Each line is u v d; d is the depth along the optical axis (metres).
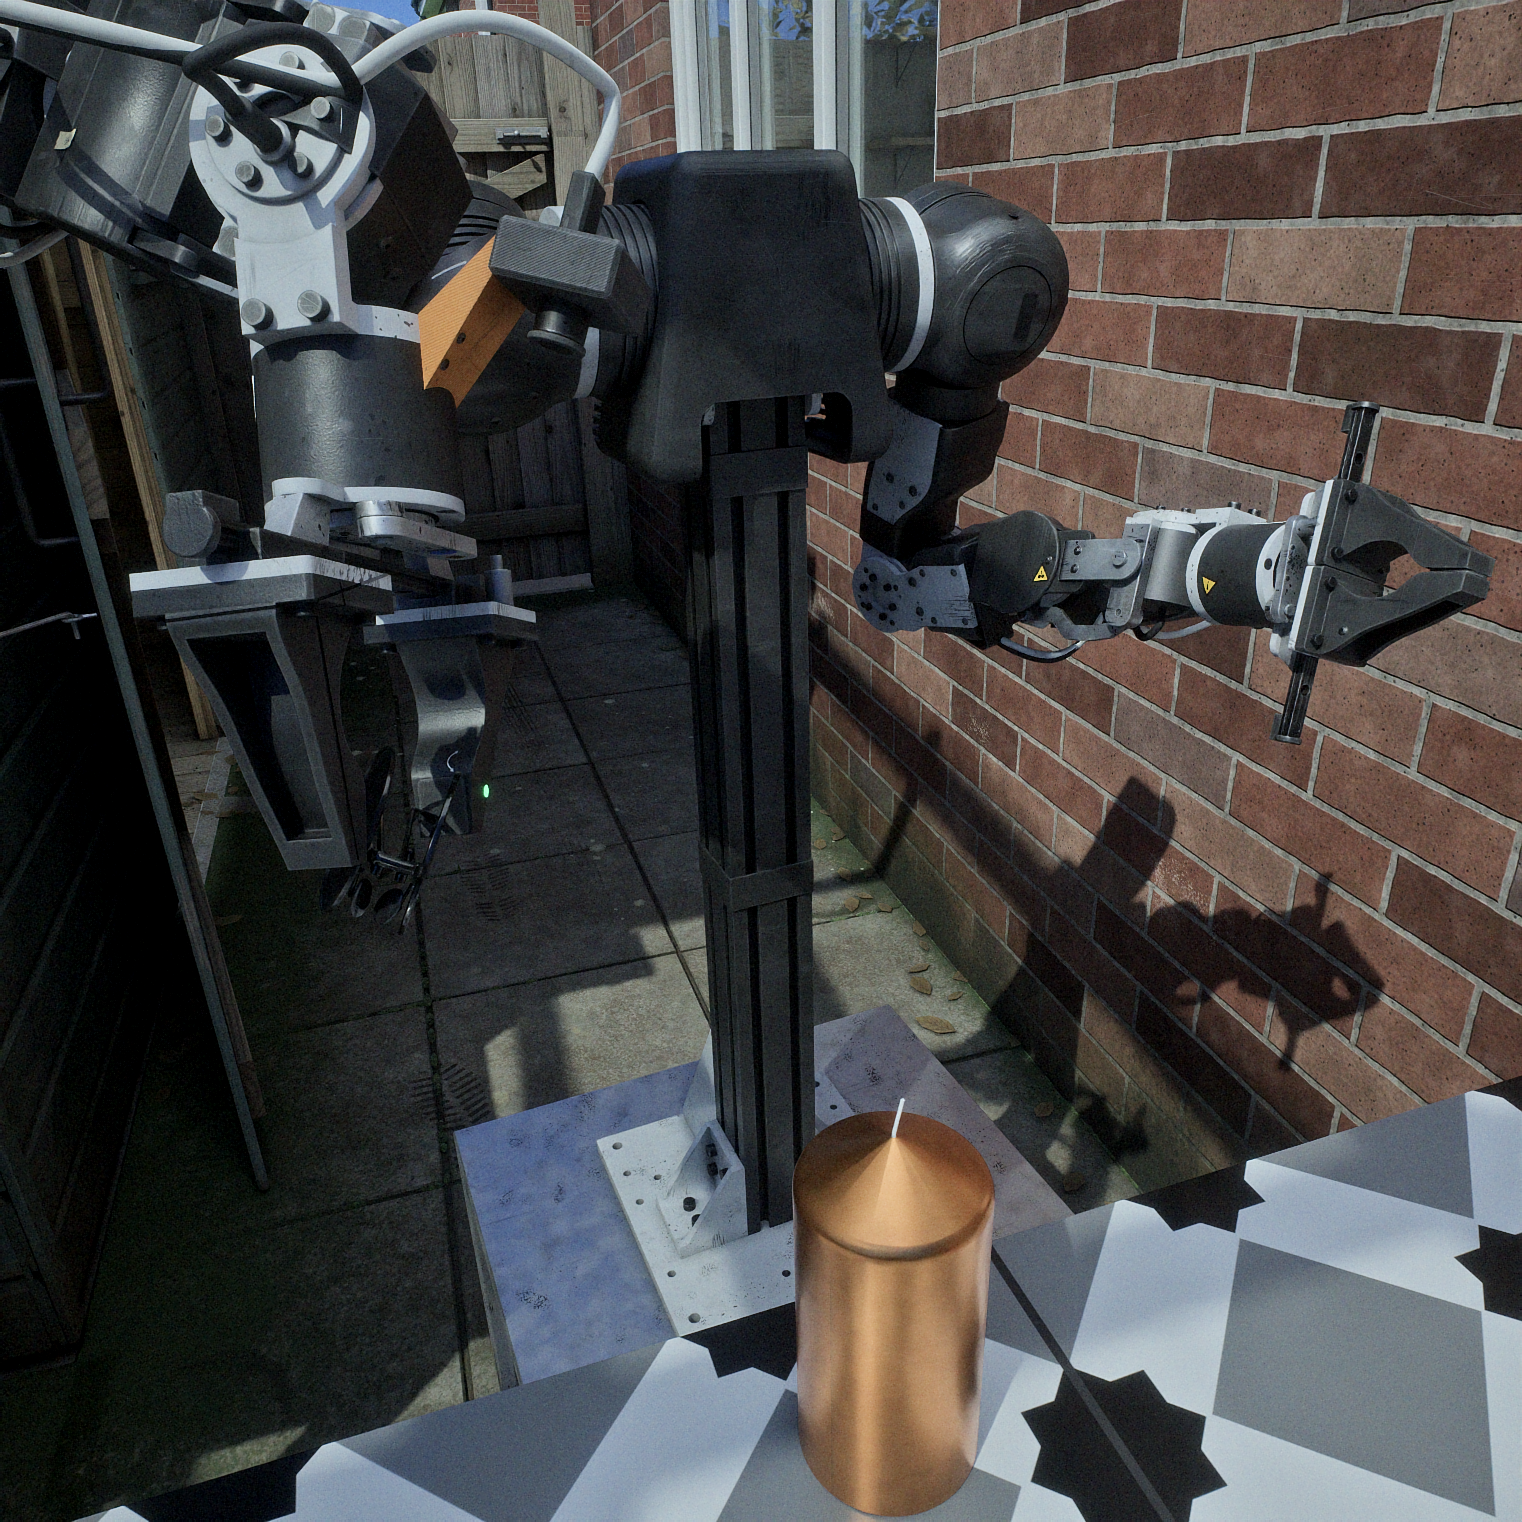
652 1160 1.003
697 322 0.612
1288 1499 0.431
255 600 0.269
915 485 0.791
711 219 0.596
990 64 1.520
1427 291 0.951
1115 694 1.472
